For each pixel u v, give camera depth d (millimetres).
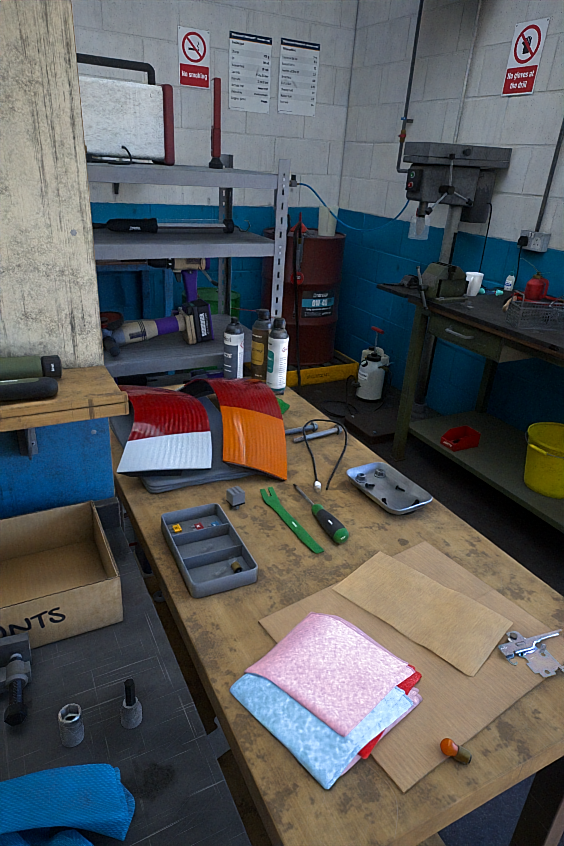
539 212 2803
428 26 3303
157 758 585
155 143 1629
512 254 3012
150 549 960
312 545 985
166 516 1009
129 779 564
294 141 3994
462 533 1056
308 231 3728
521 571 967
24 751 584
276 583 902
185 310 1717
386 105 3716
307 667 718
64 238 754
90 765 545
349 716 656
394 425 3353
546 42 2682
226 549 930
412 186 2796
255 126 3829
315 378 4026
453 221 2985
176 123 3598
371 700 679
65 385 767
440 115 3315
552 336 2171
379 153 3841
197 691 1463
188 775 571
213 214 3943
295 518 1067
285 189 1573
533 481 2461
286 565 943
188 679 1494
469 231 3247
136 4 3255
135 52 3344
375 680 705
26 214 723
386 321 4041
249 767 634
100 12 3197
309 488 1166
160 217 3784
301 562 952
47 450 864
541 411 2996
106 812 505
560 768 879
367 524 1063
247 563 931
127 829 522
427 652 789
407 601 873
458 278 2573
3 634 670
